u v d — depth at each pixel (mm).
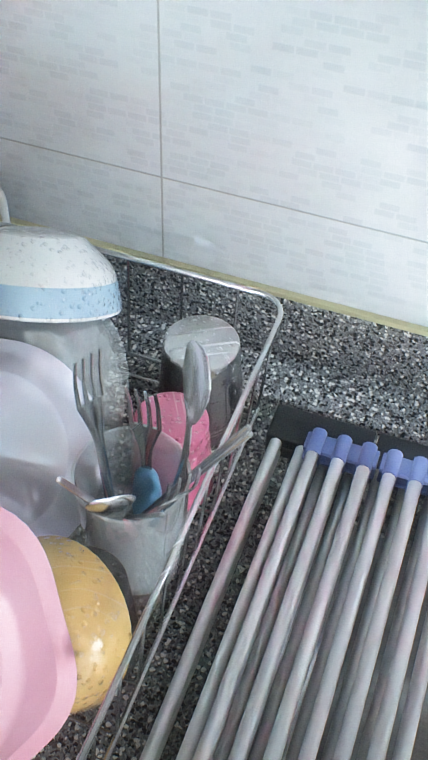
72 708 548
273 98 648
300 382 798
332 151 662
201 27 629
